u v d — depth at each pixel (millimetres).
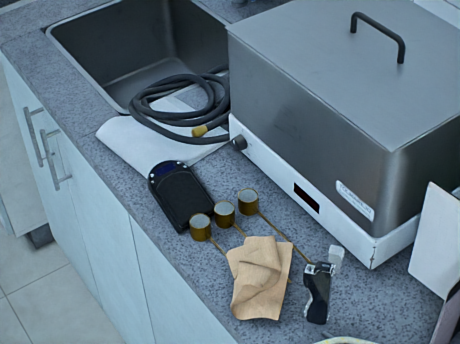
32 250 2249
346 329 935
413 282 987
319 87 931
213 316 1067
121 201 1157
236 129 1164
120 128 1222
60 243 2067
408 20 1053
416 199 946
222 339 1080
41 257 2226
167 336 1392
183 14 1670
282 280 981
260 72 1017
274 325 946
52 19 1573
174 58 1809
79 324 2030
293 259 1030
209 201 1095
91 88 1363
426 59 973
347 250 1038
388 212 916
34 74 1411
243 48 1028
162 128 1214
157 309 1361
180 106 1298
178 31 1735
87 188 1427
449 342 906
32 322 2037
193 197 1094
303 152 1010
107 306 1839
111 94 1710
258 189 1140
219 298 984
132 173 1179
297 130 998
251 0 1518
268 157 1110
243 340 932
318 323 935
